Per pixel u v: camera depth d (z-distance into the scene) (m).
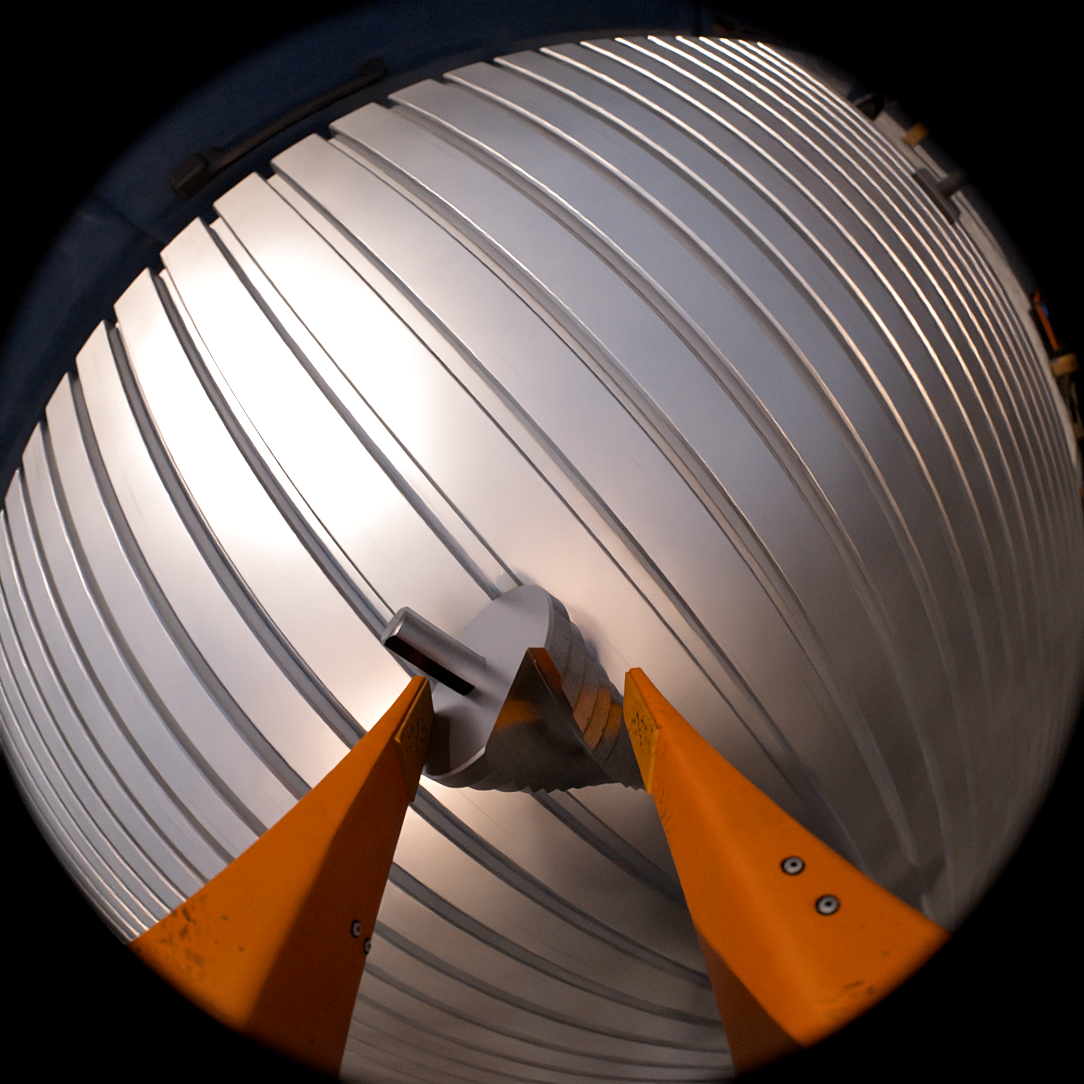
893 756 0.161
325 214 0.142
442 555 0.143
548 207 0.156
